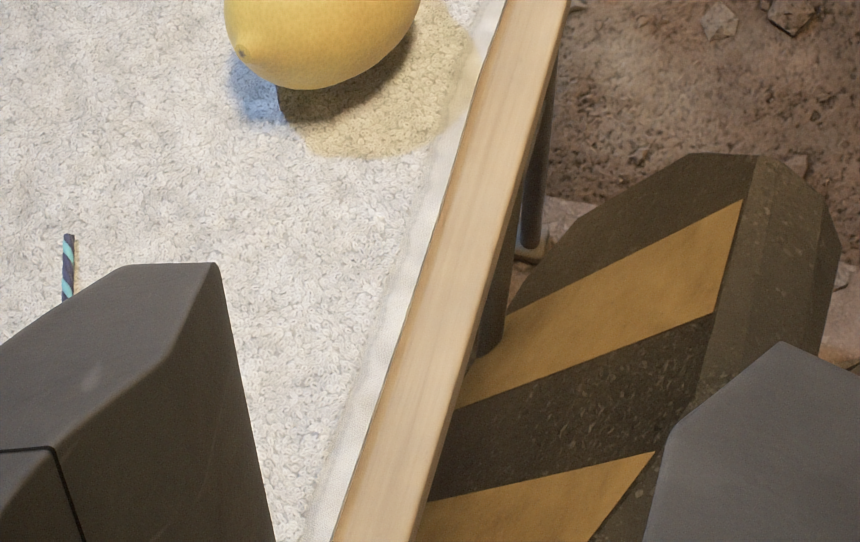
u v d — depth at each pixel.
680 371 0.710
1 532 0.098
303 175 0.361
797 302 0.749
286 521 0.306
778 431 0.110
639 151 1.266
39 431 0.108
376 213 0.354
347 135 0.368
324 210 0.354
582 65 1.241
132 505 0.120
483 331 1.031
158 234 0.351
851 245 1.258
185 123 0.372
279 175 0.361
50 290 0.341
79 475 0.111
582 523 0.696
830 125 1.213
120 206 0.356
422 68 0.382
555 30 0.395
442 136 0.368
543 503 0.761
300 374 0.327
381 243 0.348
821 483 0.103
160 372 0.121
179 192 0.358
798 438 0.109
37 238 0.351
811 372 0.120
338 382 0.326
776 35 1.192
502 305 0.997
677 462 0.104
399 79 0.379
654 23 1.214
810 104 1.209
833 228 0.826
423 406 0.327
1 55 0.388
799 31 1.185
